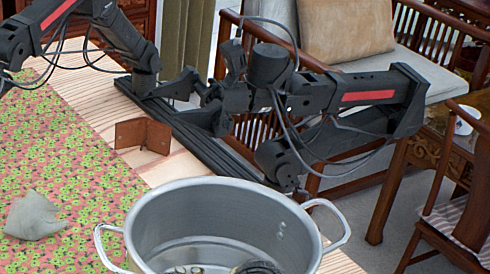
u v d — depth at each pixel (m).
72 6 1.327
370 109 1.268
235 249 1.197
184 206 1.153
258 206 1.122
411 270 2.391
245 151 2.878
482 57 2.557
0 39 1.250
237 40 1.081
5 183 1.462
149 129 1.507
